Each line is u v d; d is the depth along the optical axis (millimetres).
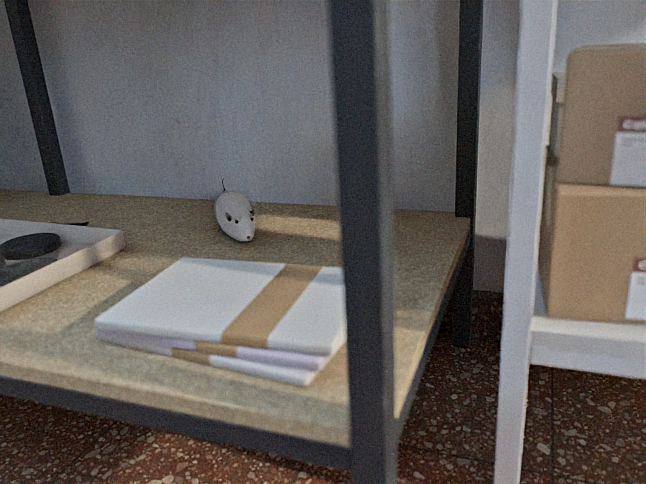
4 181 1313
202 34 1010
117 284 730
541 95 450
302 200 1056
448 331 1030
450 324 1024
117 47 1081
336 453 449
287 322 530
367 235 369
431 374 916
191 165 1115
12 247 841
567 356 522
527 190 479
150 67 1071
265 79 998
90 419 858
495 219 941
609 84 477
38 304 687
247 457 760
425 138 935
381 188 356
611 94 478
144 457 772
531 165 471
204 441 796
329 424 444
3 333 621
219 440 492
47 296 708
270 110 1015
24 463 775
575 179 514
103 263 804
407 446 762
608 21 789
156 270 767
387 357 403
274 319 536
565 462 717
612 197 485
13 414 882
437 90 902
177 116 1088
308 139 1009
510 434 567
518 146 469
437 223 882
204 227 932
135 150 1151
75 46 1114
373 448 429
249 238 826
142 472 745
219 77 1028
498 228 944
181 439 803
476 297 988
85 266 781
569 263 516
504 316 526
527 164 472
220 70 1022
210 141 1081
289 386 495
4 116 1243
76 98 1157
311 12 929
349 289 388
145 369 535
